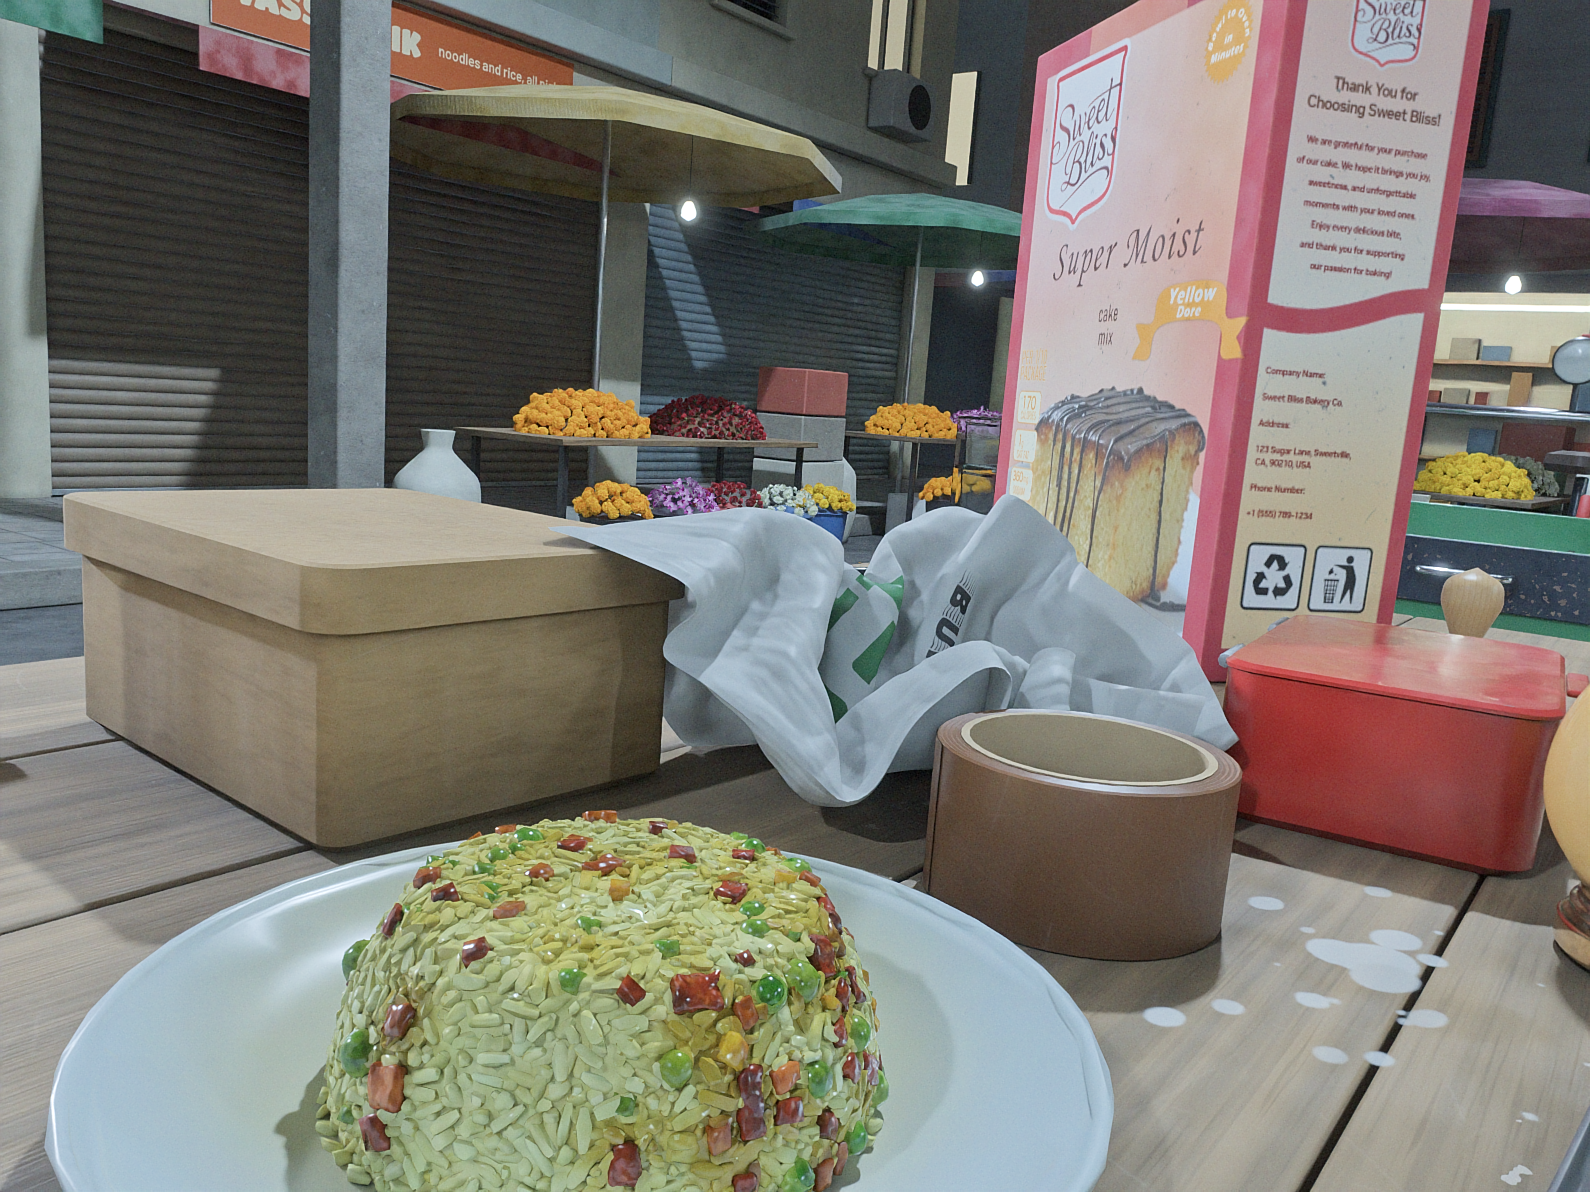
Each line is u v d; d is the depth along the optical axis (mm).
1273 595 713
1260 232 669
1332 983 336
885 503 9722
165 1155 210
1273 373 687
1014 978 281
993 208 8186
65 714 495
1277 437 695
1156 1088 277
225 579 382
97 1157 195
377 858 315
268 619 378
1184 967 339
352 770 368
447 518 477
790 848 407
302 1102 236
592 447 6612
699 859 259
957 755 358
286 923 287
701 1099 204
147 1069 229
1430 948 364
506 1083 202
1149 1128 261
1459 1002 330
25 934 310
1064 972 331
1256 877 411
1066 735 411
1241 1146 257
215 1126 223
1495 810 421
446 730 391
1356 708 441
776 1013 217
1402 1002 329
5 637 3866
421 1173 205
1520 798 419
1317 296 685
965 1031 274
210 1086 233
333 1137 227
